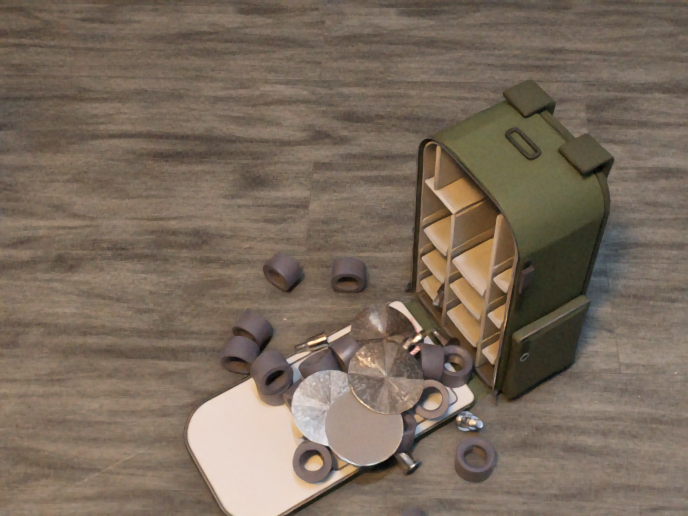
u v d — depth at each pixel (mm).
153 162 1671
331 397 1315
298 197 1620
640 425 1367
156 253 1559
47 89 1779
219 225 1589
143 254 1558
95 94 1769
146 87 1777
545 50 1810
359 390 1308
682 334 1451
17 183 1650
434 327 1465
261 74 1791
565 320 1283
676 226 1567
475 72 1781
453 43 1827
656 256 1534
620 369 1419
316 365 1331
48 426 1386
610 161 1153
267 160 1669
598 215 1174
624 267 1523
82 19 1888
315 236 1572
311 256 1549
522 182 1140
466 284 1364
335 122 1717
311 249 1557
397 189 1625
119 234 1583
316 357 1372
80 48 1840
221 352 1449
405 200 1611
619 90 1746
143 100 1758
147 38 1853
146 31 1864
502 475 1328
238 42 1842
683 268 1520
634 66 1780
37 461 1356
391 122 1714
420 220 1349
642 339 1447
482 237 1325
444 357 1389
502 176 1146
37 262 1554
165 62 1814
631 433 1360
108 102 1757
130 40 1851
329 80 1778
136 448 1363
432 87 1761
